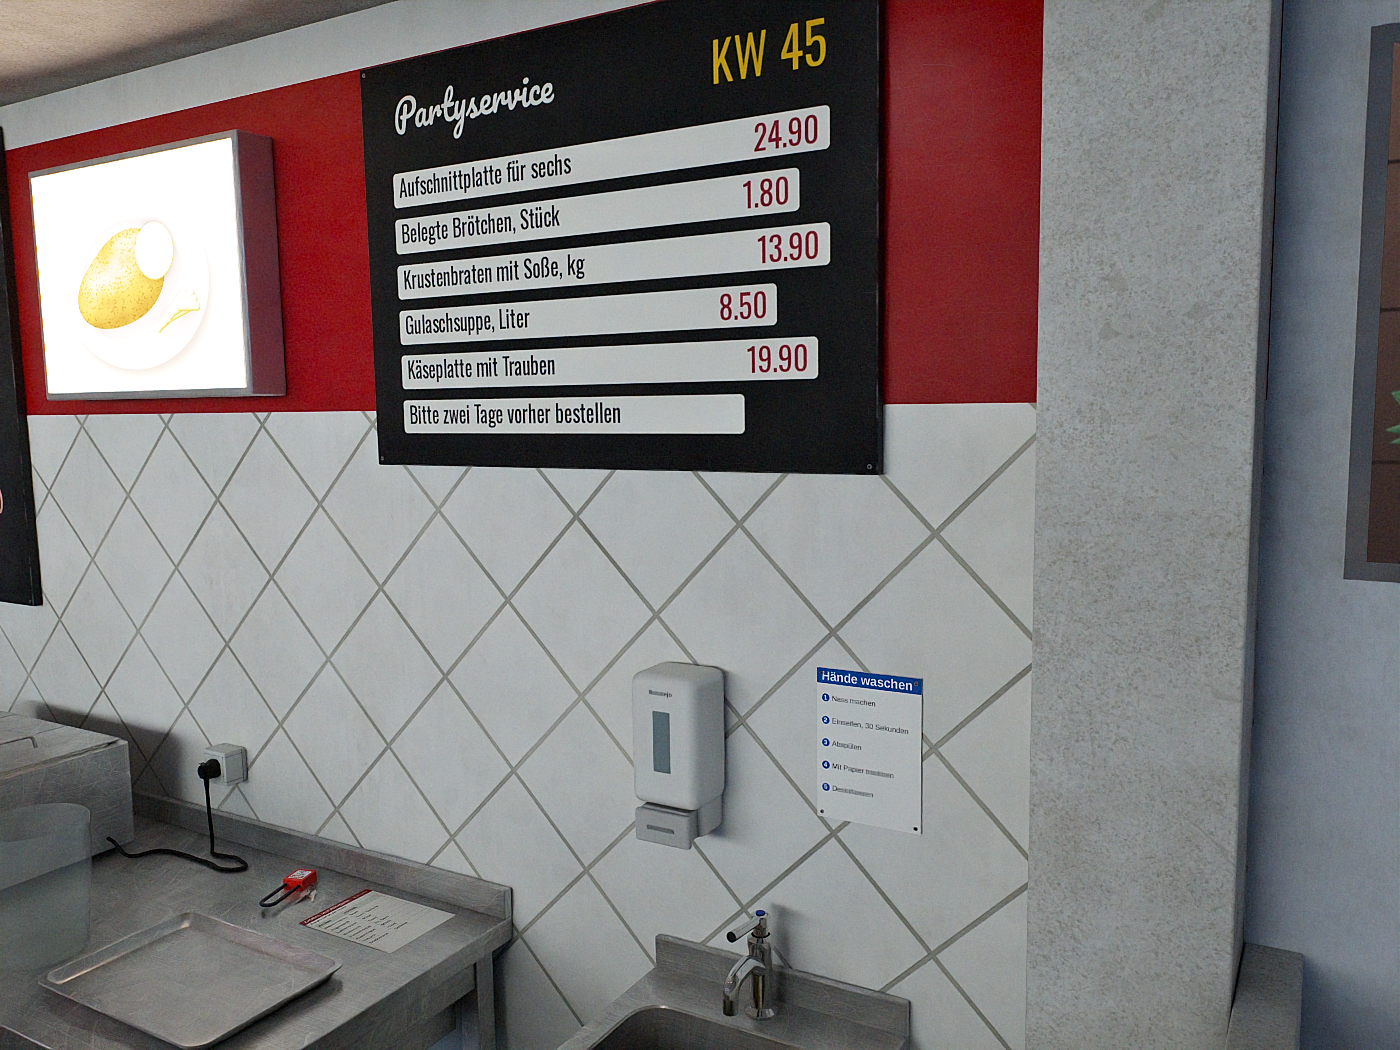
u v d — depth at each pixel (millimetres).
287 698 2087
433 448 1804
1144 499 1135
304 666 2053
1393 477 1142
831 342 1436
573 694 1740
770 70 1439
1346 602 1193
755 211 1470
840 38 1387
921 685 1443
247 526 2093
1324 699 1214
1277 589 1226
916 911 1485
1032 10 1290
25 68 2090
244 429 2068
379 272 1823
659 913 1701
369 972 1676
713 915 1651
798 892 1573
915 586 1437
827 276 1429
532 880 1825
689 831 1539
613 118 1566
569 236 1625
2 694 2599
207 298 1963
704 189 1505
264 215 1939
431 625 1879
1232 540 1098
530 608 1766
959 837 1443
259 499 2067
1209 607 1115
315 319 1942
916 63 1365
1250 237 1062
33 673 2522
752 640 1568
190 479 2163
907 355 1410
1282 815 1247
